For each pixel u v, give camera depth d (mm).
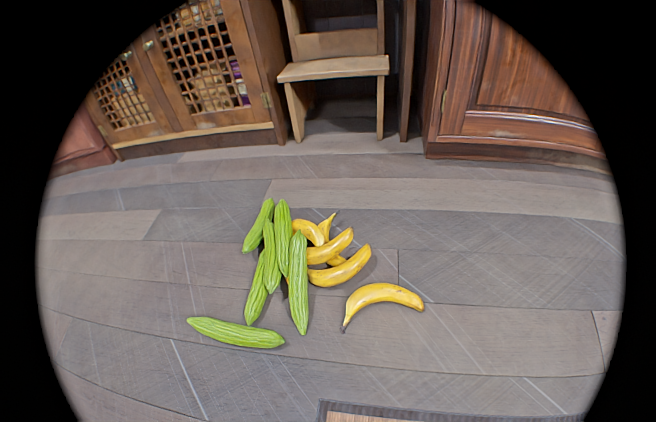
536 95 499
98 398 429
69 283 622
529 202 596
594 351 376
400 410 375
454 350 421
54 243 750
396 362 422
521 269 492
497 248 529
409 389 395
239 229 654
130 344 494
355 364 429
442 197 637
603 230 520
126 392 435
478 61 478
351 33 699
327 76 688
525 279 478
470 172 684
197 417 402
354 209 647
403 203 639
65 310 568
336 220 632
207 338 486
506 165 689
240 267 580
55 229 801
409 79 650
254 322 495
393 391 396
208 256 612
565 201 586
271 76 726
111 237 710
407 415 369
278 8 713
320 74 686
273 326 486
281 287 535
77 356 487
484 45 453
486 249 531
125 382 447
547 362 385
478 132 600
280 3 721
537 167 673
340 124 921
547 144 581
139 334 506
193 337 490
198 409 409
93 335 516
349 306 466
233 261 593
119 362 472
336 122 934
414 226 591
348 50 739
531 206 588
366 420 372
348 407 386
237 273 571
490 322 440
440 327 447
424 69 666
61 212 865
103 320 537
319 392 408
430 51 570
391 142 811
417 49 787
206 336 489
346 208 654
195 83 730
